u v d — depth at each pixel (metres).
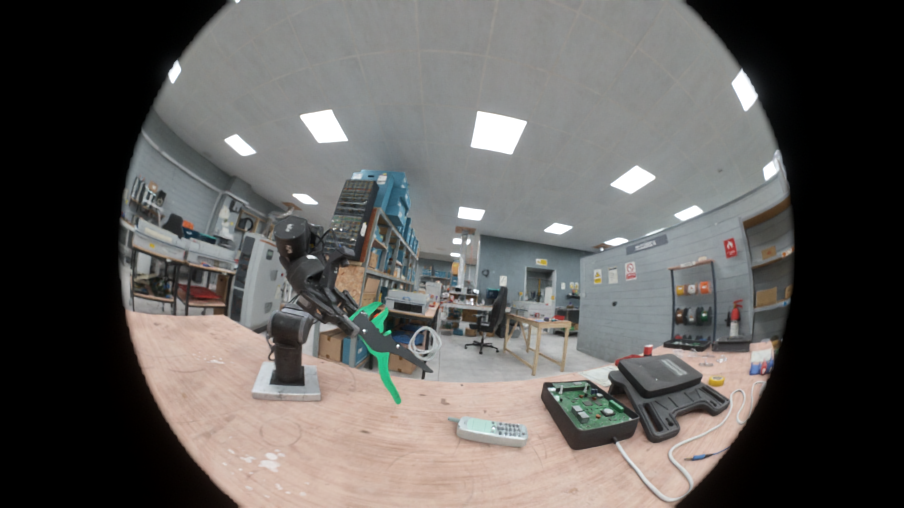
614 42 0.575
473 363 2.473
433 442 0.210
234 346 0.247
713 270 0.803
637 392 0.232
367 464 0.134
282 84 1.048
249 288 1.336
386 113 1.712
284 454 0.088
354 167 2.765
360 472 0.116
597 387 0.314
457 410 0.318
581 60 0.852
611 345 2.262
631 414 0.178
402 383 0.409
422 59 1.101
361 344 1.694
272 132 1.701
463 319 4.865
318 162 2.571
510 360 2.673
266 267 1.616
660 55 0.426
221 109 0.904
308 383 0.259
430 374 1.937
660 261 1.671
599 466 0.113
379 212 1.884
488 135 1.952
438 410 0.311
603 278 2.822
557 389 0.339
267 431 0.106
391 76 1.257
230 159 1.995
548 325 2.200
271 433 0.107
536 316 2.588
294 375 0.243
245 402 0.127
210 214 2.180
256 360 0.255
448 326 4.286
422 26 0.802
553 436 0.215
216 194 2.263
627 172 1.898
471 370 2.197
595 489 0.074
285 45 0.642
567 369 2.153
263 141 1.826
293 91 1.186
